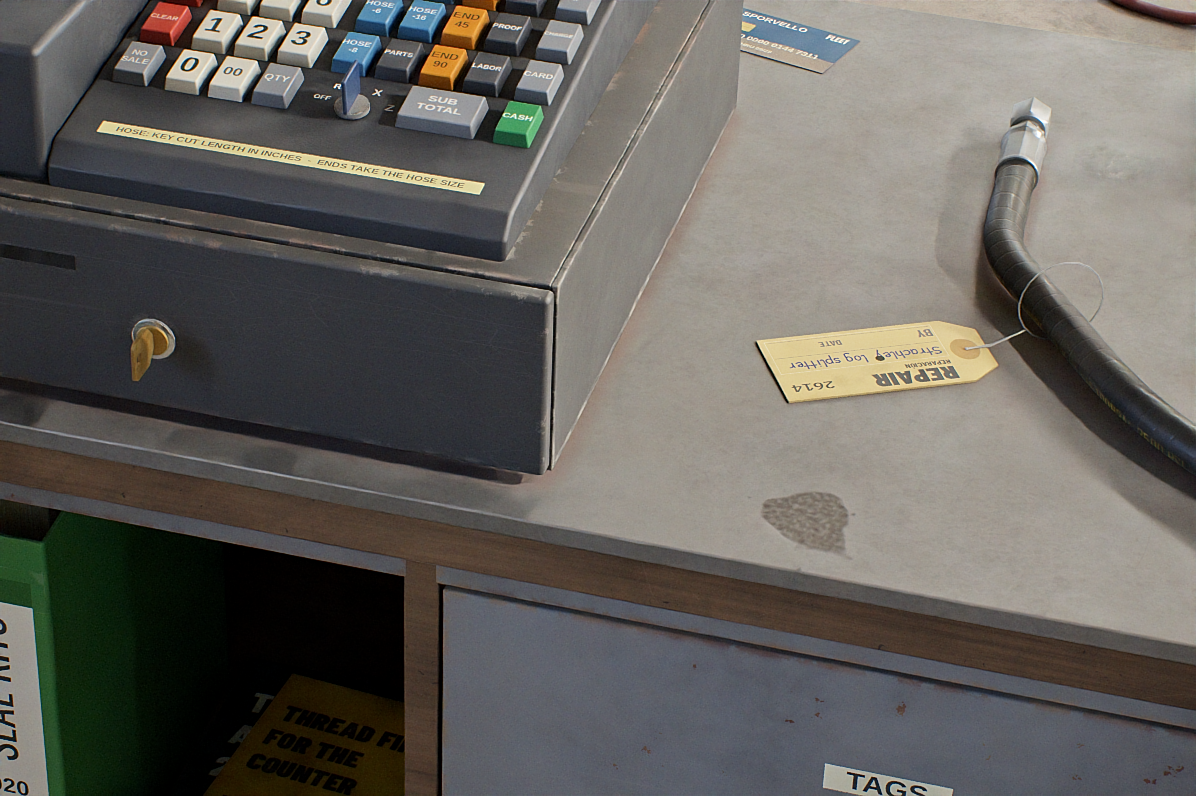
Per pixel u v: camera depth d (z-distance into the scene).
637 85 1.619
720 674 1.526
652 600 1.481
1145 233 1.728
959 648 1.446
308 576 2.177
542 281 1.446
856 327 1.633
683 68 1.649
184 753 1.994
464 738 1.595
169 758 1.962
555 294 1.445
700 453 1.527
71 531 1.707
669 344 1.612
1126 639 1.416
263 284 1.473
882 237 1.714
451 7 1.590
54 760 1.752
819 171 1.777
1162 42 4.067
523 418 1.474
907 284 1.672
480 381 1.469
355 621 2.134
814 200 1.748
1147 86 1.882
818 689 1.515
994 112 1.846
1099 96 1.868
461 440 1.491
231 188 1.482
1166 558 1.464
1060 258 1.701
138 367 1.490
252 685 2.023
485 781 1.608
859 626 1.455
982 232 1.723
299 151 1.494
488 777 1.606
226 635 2.050
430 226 1.461
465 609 1.548
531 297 1.436
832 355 1.606
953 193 1.760
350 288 1.460
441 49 1.547
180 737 1.980
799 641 1.502
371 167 1.483
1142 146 1.816
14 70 1.476
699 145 1.735
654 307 1.643
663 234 1.676
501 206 1.460
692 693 1.538
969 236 1.719
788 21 1.940
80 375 1.534
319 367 1.490
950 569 1.451
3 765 1.766
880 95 1.860
